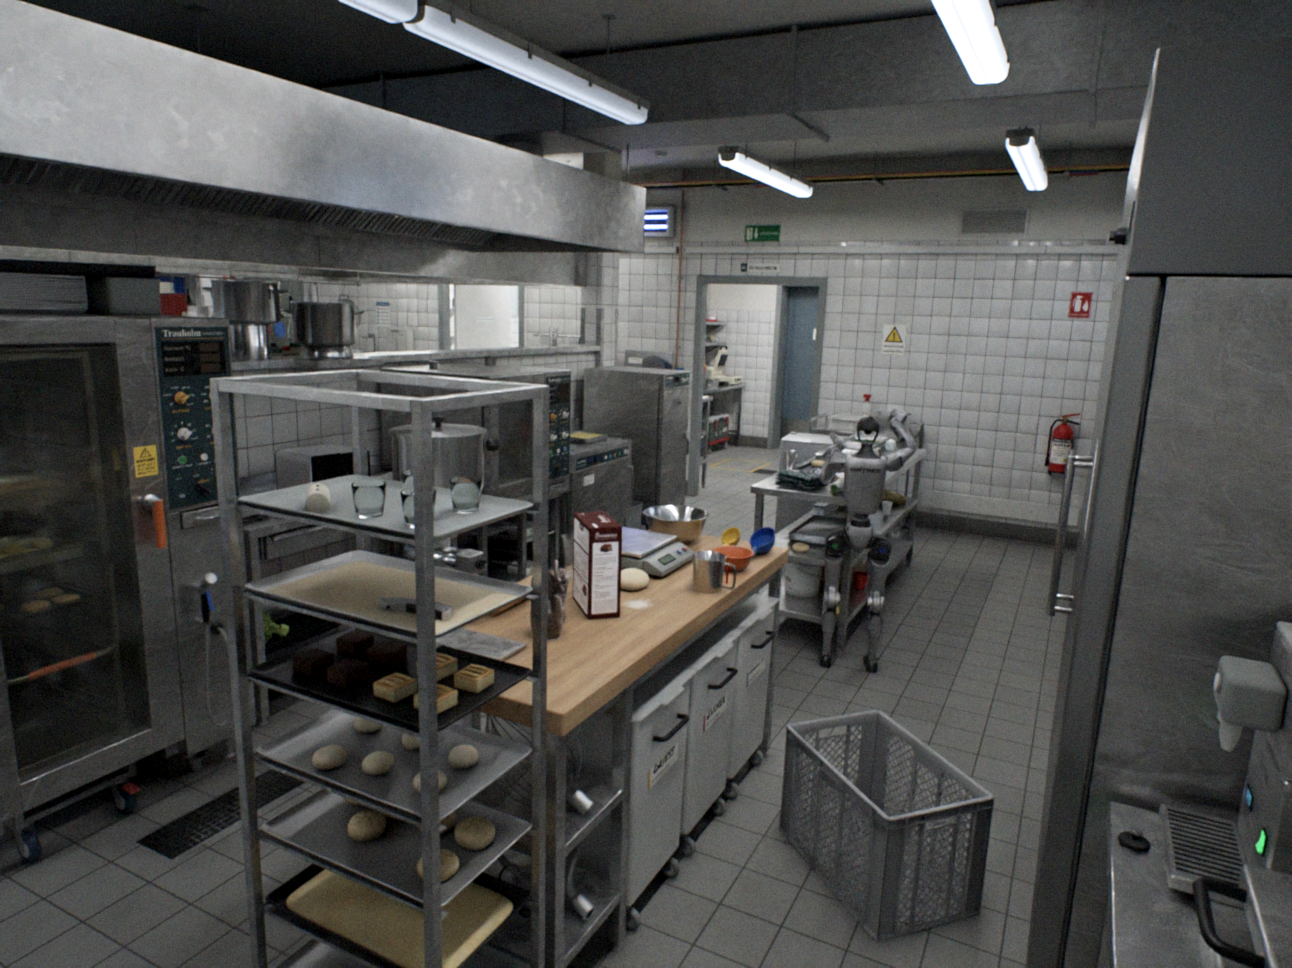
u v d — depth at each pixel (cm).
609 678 212.4
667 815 262.5
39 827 290.0
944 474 724.7
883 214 712.7
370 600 176.9
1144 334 152.0
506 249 534.5
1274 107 138.4
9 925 245.1
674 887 270.7
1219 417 148.9
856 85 375.8
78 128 218.1
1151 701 161.3
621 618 253.6
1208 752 158.3
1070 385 669.3
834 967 239.8
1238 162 141.8
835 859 268.8
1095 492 160.0
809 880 276.2
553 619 233.0
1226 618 153.4
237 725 181.9
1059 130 578.7
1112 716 164.9
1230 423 148.3
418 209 328.6
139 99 230.7
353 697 174.8
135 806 298.5
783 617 513.8
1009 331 683.1
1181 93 143.8
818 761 278.2
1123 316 153.1
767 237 761.3
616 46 425.5
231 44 444.3
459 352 545.0
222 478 170.6
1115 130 573.1
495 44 306.7
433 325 953.7
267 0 376.2
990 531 715.1
